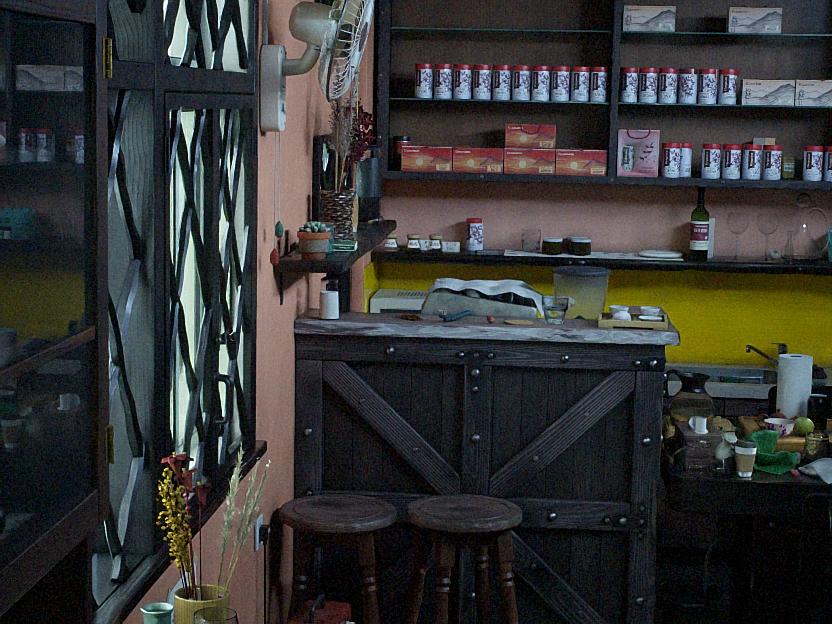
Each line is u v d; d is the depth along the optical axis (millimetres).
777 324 6702
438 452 4959
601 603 4977
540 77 6371
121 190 2892
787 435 5073
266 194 4331
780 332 6705
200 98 3368
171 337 3214
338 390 4931
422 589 4719
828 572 3708
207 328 3511
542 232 6742
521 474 4916
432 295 5088
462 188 6746
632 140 6363
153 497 3092
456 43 6650
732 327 6719
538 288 6768
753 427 5197
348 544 4513
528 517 4929
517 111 6665
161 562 3064
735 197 6654
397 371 4936
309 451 4961
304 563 4503
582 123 6648
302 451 4963
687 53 6575
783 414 5124
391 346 4894
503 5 6613
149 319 3047
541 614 4998
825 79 6317
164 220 3093
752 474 4802
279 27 4455
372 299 6448
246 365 4055
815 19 6514
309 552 4502
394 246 6528
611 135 6348
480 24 6631
